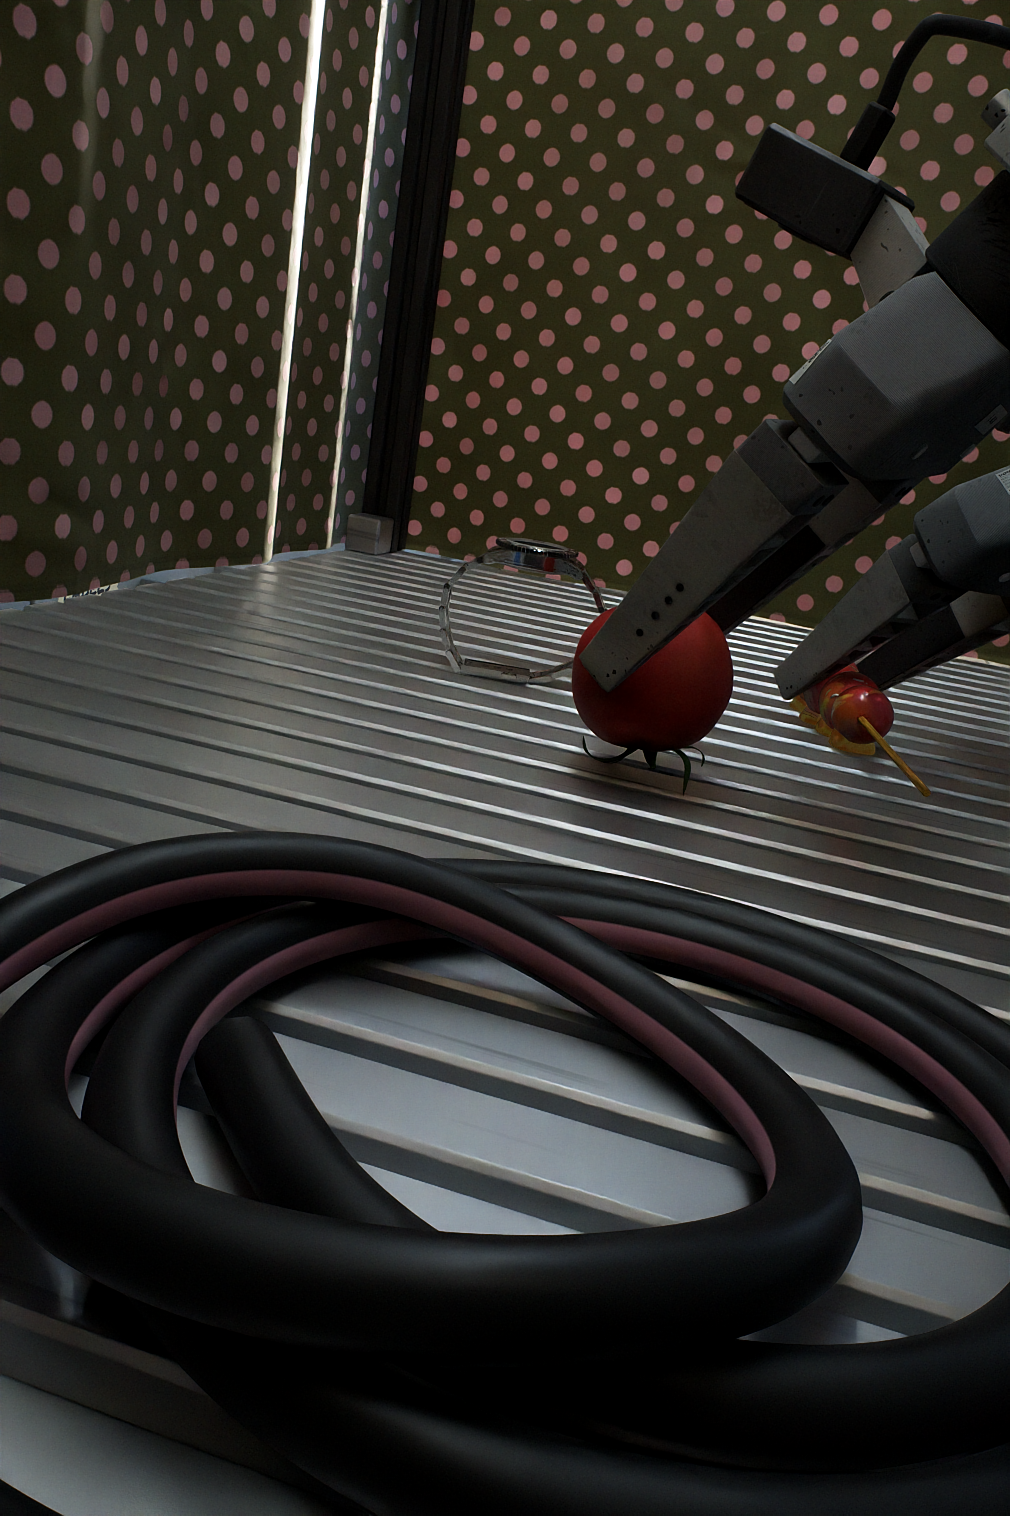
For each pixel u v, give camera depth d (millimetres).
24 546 591
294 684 527
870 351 346
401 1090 238
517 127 907
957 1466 151
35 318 563
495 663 613
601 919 303
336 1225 151
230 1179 204
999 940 364
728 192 880
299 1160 189
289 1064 218
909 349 346
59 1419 155
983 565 499
